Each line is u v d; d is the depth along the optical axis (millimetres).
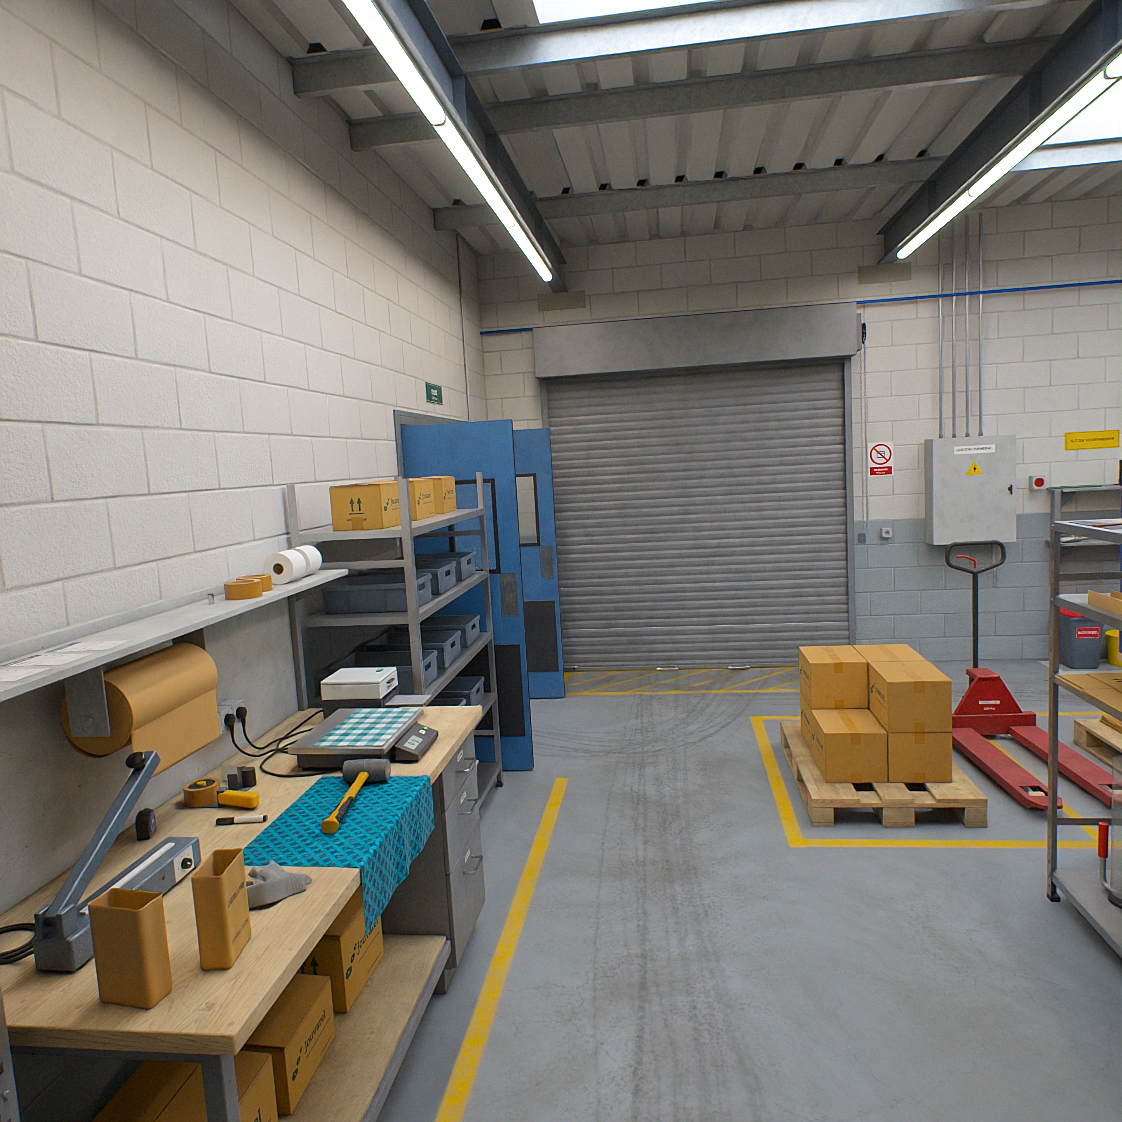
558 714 6119
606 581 7219
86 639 2080
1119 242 6422
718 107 4037
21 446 2026
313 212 3789
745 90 3997
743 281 6831
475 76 3571
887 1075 2443
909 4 3269
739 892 3504
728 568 7064
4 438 1975
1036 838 3823
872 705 4473
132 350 2463
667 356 6687
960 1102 2328
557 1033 2704
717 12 3366
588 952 3139
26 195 2075
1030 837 3835
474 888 3191
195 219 2826
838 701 4571
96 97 2351
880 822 4075
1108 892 3123
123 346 2423
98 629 2176
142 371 2505
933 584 6910
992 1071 2435
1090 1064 2440
